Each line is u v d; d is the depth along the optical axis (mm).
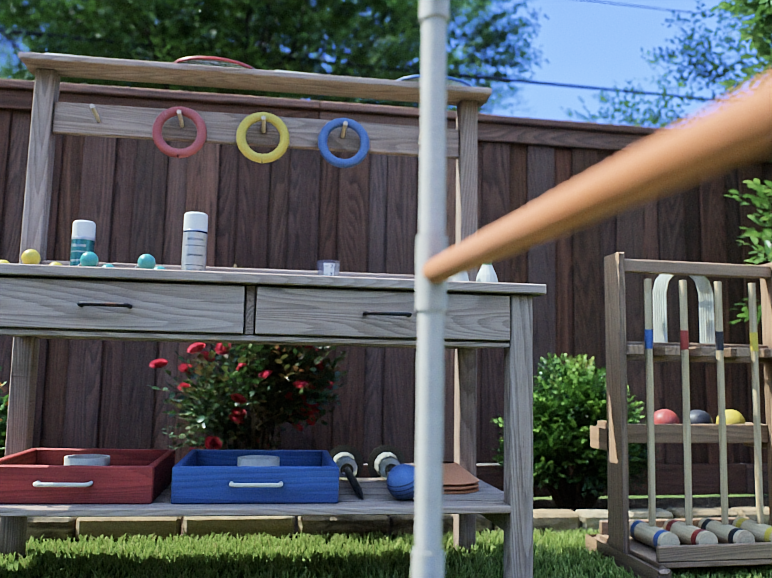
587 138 3588
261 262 3285
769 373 2333
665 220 3624
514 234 526
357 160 2315
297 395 2584
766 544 2018
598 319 3506
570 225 459
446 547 2293
